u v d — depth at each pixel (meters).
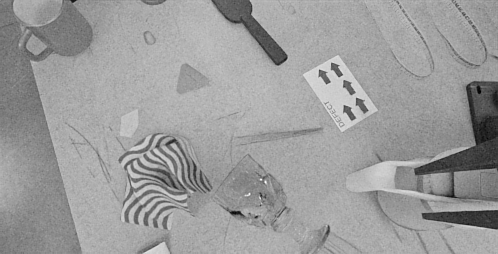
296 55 0.579
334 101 0.556
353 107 0.554
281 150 0.536
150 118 0.547
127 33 0.587
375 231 0.505
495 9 0.607
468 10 0.606
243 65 0.573
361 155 0.535
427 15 0.603
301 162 0.531
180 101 0.555
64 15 0.496
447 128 0.548
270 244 0.498
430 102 0.560
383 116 0.552
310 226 0.506
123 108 0.551
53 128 0.541
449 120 0.552
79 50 0.566
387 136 0.544
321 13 0.601
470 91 0.555
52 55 0.574
